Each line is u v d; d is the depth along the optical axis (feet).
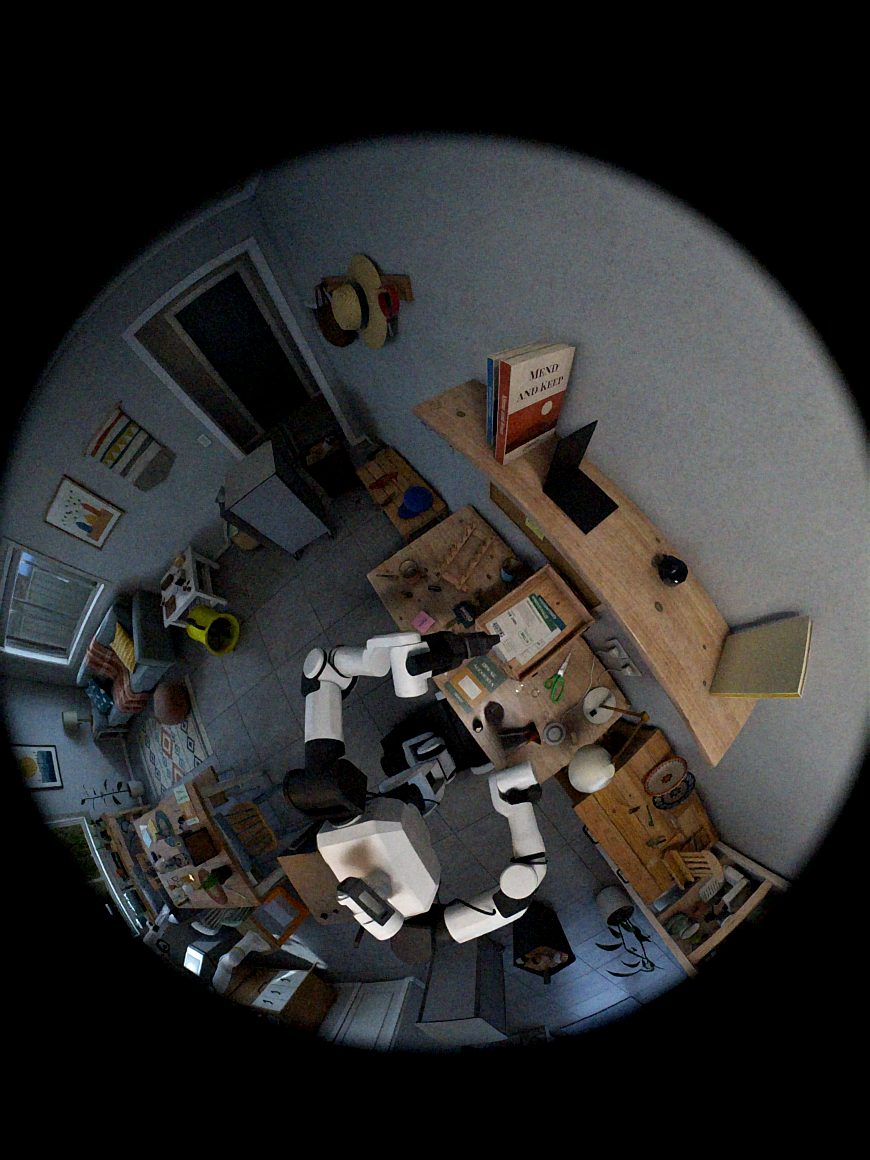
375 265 1.499
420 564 3.954
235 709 6.152
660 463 1.094
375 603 6.481
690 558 1.238
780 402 0.342
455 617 3.661
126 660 5.187
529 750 3.023
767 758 0.925
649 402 0.915
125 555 4.871
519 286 0.937
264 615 6.853
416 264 1.240
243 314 5.002
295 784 1.334
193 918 3.163
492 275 0.978
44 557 2.362
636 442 1.154
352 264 1.587
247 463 4.818
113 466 3.171
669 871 1.605
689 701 1.063
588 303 0.755
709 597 1.198
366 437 8.051
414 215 0.786
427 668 1.468
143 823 2.974
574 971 2.430
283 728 5.849
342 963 3.227
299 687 6.118
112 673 5.479
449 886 4.194
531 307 1.015
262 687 6.242
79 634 4.457
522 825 1.488
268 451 4.787
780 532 0.602
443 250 0.989
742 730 1.190
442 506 5.301
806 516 0.443
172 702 5.649
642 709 2.789
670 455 1.004
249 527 5.707
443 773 3.033
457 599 3.729
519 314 1.117
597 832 2.213
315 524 6.494
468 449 1.715
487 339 1.492
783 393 0.310
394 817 1.409
